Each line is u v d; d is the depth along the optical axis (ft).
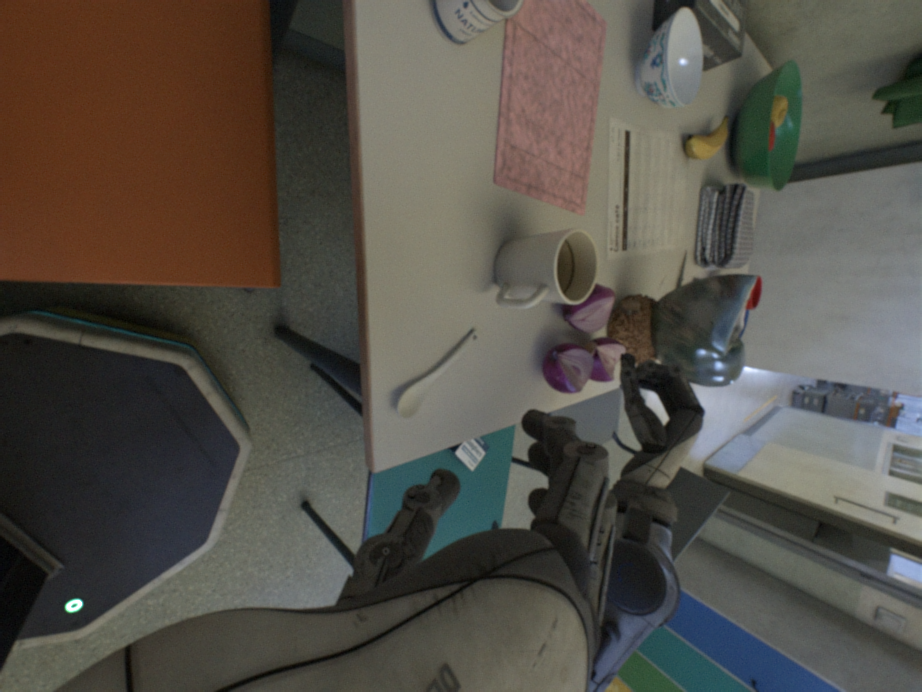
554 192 1.506
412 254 1.147
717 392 11.233
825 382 27.279
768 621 5.531
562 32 1.396
